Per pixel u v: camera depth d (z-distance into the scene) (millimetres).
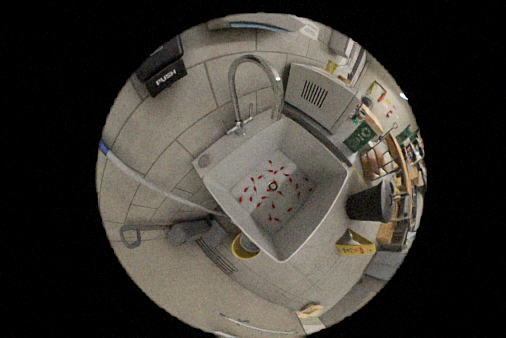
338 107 291
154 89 61
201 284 458
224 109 344
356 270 730
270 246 394
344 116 298
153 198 310
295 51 211
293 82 351
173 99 160
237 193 680
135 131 108
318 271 867
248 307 445
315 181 699
